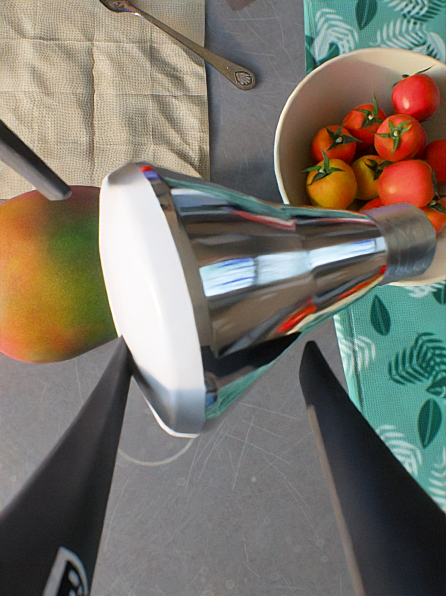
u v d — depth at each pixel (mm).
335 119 343
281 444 323
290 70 365
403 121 301
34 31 345
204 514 311
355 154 346
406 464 329
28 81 339
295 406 328
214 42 362
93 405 108
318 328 338
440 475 331
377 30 378
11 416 306
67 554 77
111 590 298
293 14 373
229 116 354
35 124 334
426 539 83
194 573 305
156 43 355
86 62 346
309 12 374
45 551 76
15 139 100
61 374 314
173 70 352
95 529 89
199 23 361
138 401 317
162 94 349
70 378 314
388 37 378
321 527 318
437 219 312
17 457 303
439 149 321
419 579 77
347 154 317
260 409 325
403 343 342
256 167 350
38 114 335
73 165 334
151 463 312
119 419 117
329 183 302
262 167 351
